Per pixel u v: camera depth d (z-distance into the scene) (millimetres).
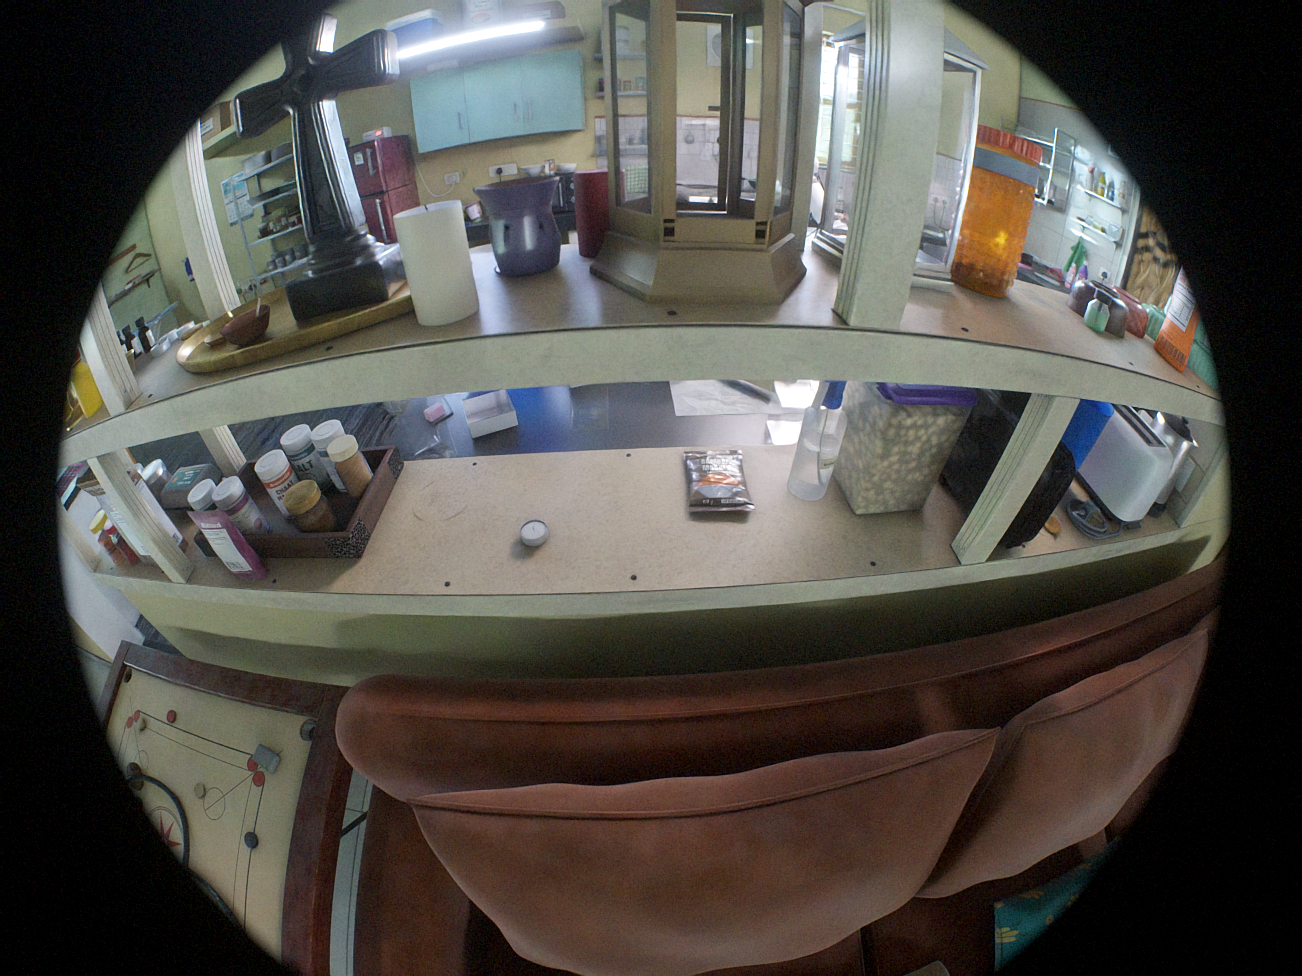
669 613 714
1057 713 417
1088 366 369
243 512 601
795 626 766
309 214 366
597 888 359
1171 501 649
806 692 561
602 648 785
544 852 377
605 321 360
